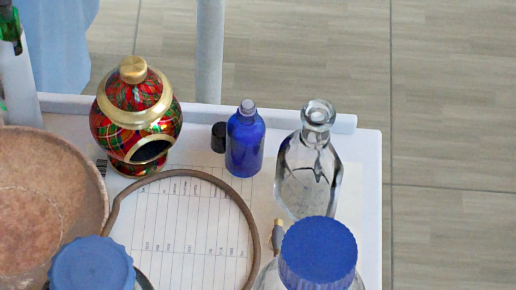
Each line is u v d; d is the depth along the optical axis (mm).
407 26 2259
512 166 2108
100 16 2237
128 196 1056
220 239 1039
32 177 1031
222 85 2169
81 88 1483
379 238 1048
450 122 2151
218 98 1583
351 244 830
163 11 2250
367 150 1094
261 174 1075
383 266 1994
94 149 1080
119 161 1059
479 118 2158
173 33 2225
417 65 2213
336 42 2232
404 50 2230
